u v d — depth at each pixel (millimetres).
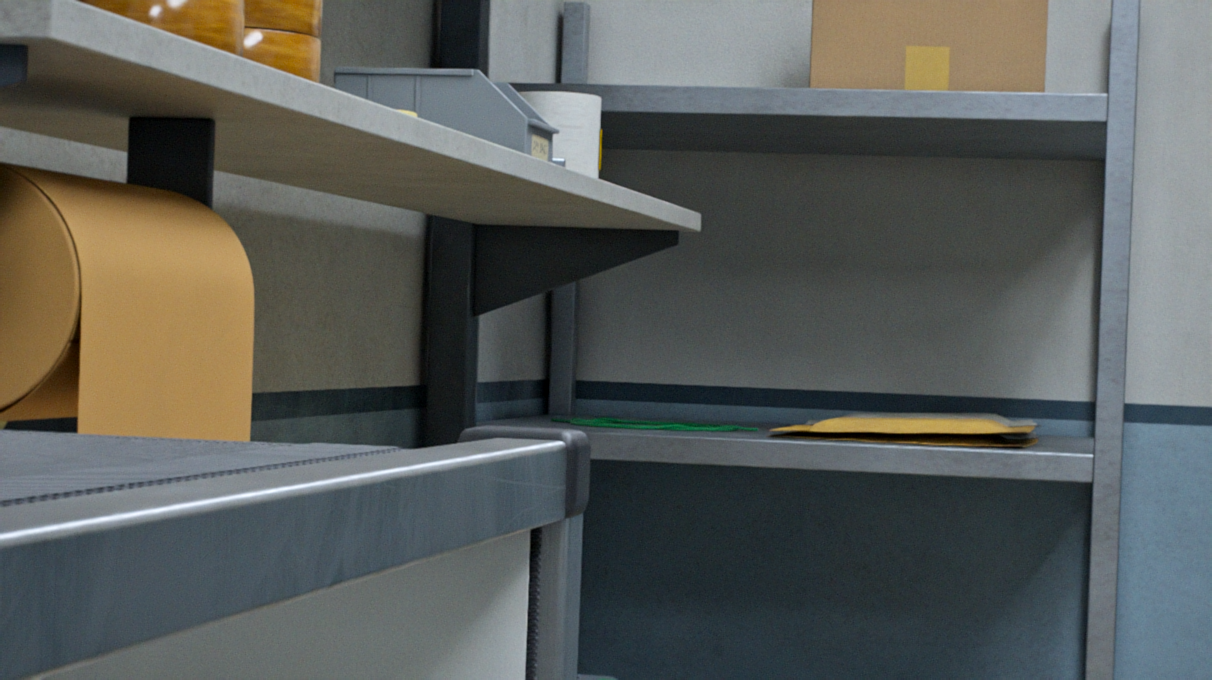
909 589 3393
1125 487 3342
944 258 3385
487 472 507
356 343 2589
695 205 3447
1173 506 3331
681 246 3450
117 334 1245
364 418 2627
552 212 2475
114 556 317
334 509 407
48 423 1841
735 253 3437
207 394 1372
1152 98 3336
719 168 3441
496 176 1927
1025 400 3366
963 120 2811
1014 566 3368
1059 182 3358
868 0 2928
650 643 3458
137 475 441
